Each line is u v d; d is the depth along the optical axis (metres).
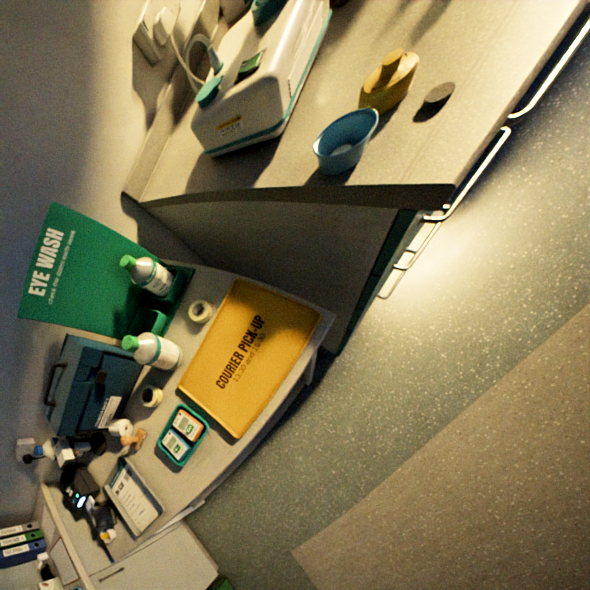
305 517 0.673
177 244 0.485
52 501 1.004
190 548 1.069
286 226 0.175
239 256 0.383
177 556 1.001
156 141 0.207
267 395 0.305
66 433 0.585
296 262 0.244
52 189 0.263
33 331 0.526
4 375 0.575
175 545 1.058
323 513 0.597
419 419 0.262
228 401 0.374
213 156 0.153
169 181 0.252
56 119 0.143
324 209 0.102
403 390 0.302
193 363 0.432
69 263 0.349
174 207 0.304
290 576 0.682
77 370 0.462
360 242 0.101
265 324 0.283
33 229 0.325
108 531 0.714
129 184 0.291
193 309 0.398
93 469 0.828
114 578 0.808
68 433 0.589
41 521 1.125
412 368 0.265
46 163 0.211
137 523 0.620
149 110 0.153
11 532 1.067
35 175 0.225
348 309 0.233
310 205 0.111
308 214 0.125
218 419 0.394
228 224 0.272
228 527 1.045
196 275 0.384
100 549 0.907
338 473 0.552
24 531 1.109
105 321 0.494
